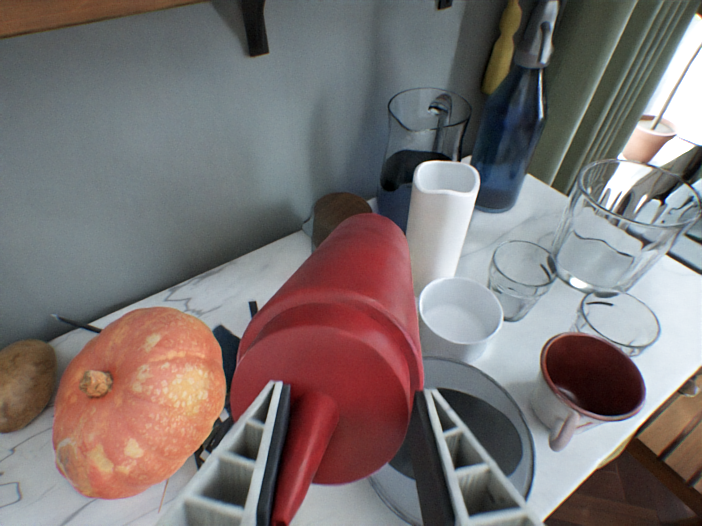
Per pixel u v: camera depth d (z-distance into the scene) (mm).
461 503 70
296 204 680
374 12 543
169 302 576
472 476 76
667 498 1102
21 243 474
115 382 373
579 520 1070
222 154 547
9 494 414
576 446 436
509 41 665
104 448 348
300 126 589
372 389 98
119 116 449
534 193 730
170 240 585
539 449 434
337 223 585
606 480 1133
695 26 1603
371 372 97
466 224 483
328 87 575
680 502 1096
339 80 578
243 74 496
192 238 604
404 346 110
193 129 504
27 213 458
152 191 524
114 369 381
